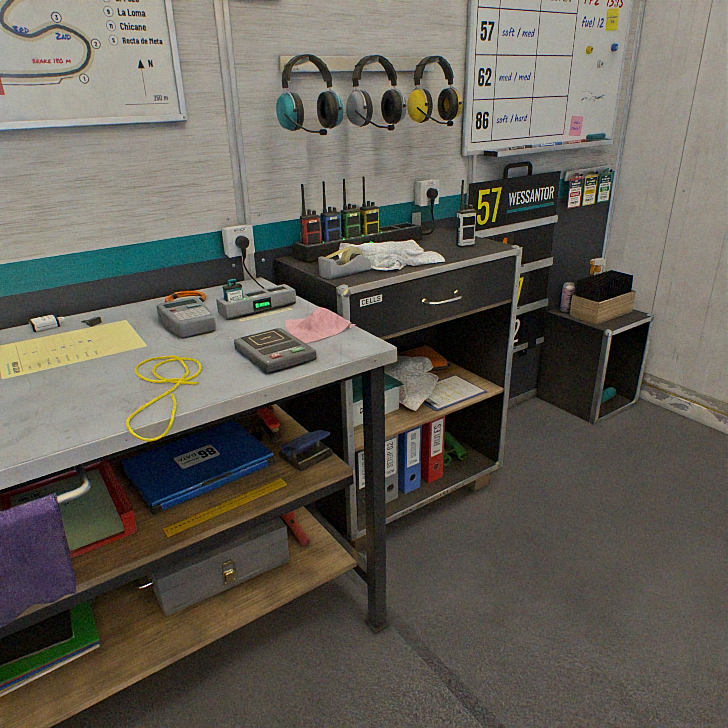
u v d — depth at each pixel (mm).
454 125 2105
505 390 2131
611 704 1496
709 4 2277
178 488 1438
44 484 1523
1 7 1277
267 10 1607
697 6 2312
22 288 1492
